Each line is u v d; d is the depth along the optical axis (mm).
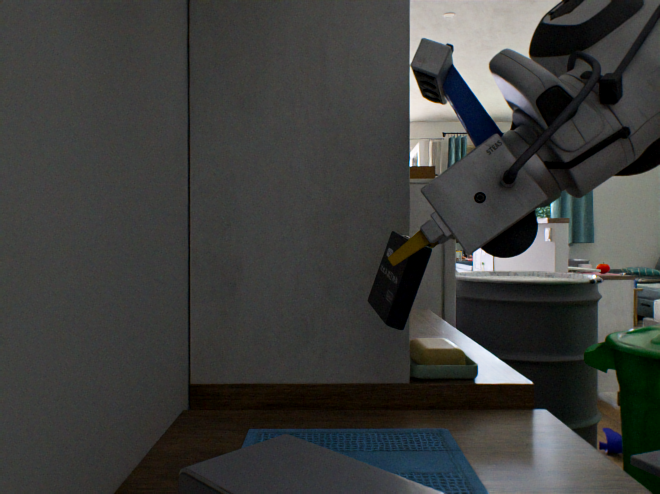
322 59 569
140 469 408
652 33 393
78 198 319
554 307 2152
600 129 393
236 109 569
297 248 570
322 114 569
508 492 371
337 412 541
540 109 382
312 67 569
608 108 393
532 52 498
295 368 571
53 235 290
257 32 568
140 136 426
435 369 584
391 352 572
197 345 570
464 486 374
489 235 405
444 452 433
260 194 570
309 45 569
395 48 569
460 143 7567
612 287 3331
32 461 269
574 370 2175
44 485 281
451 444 450
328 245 570
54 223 291
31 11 269
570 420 2171
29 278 267
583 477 394
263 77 569
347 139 570
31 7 269
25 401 263
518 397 572
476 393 572
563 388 2162
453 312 2015
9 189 250
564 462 421
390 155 570
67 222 306
